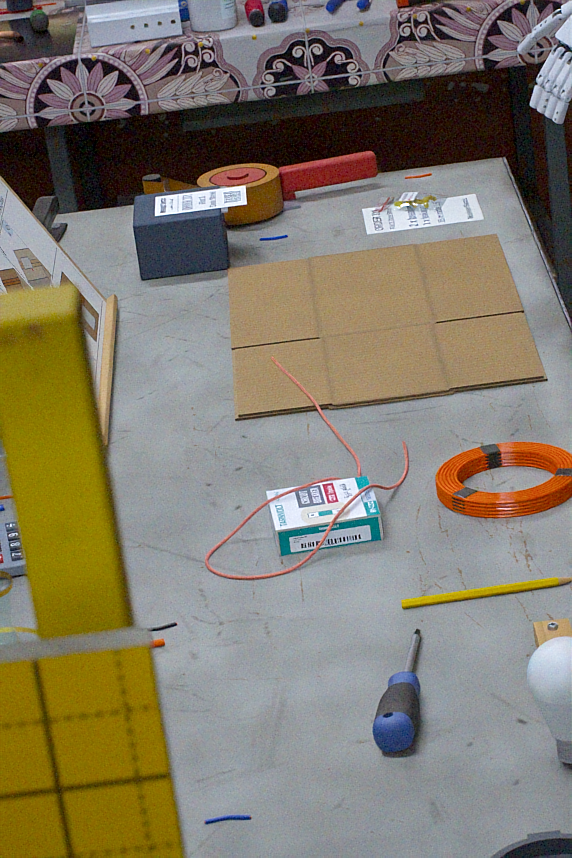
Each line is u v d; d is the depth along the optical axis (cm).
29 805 80.1
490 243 310.5
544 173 534.2
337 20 448.5
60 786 79.8
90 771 79.7
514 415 262.8
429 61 450.9
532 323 286.2
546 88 331.4
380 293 299.0
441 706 209.3
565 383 269.0
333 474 254.7
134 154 529.2
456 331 284.7
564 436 256.4
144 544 245.0
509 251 309.1
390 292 298.9
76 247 331.0
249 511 249.0
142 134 527.6
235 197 317.5
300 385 274.7
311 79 451.3
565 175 464.4
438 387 270.4
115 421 274.6
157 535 246.6
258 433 266.7
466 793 196.5
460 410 265.8
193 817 198.2
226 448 264.1
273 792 200.1
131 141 528.1
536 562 231.3
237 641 224.2
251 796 200.0
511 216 321.1
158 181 336.0
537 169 533.8
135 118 526.2
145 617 230.7
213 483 256.3
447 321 288.5
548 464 248.5
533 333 283.3
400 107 527.5
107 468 82.1
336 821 195.1
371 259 310.4
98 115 452.4
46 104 451.2
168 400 278.3
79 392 79.3
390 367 277.2
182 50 448.4
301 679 216.4
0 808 80.1
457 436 259.6
